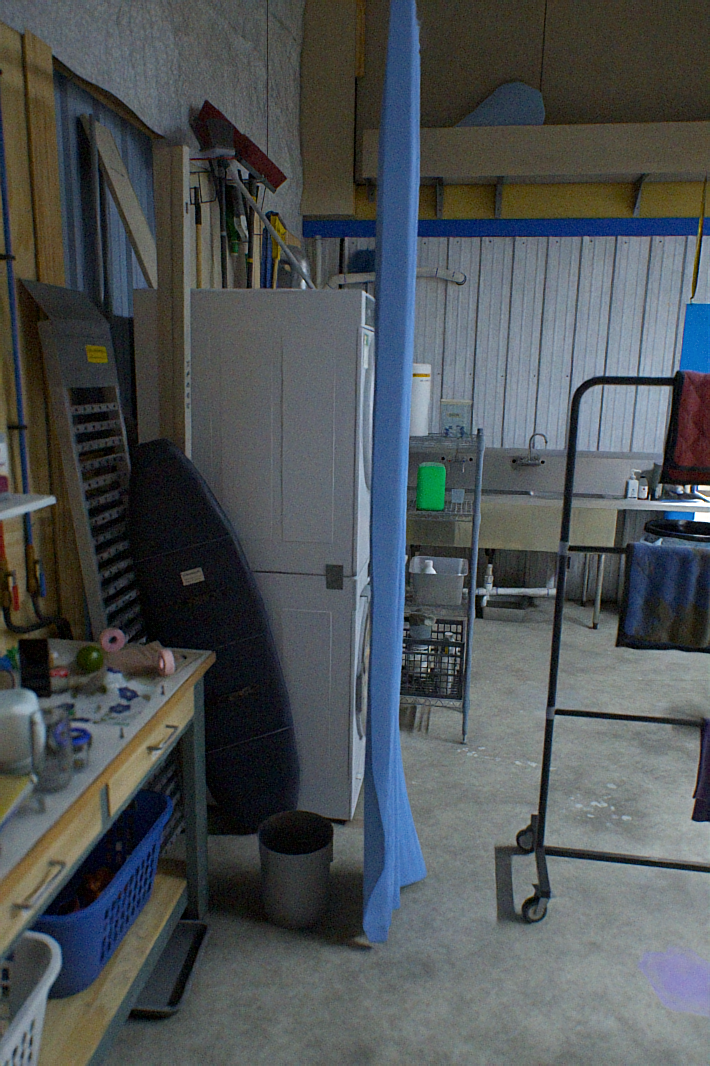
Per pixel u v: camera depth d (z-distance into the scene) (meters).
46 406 2.326
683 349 5.331
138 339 2.633
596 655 4.699
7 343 2.122
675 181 5.129
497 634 5.038
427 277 5.519
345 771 2.858
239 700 2.711
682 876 2.648
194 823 2.288
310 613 2.746
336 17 5.122
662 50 4.900
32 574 2.229
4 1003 1.873
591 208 5.243
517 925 2.398
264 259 3.984
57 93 2.520
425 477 3.329
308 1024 2.022
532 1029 2.020
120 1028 1.907
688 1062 1.933
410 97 1.823
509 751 3.493
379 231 1.921
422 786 3.186
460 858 2.721
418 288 5.530
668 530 5.336
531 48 5.009
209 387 2.629
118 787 1.724
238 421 2.638
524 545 5.116
